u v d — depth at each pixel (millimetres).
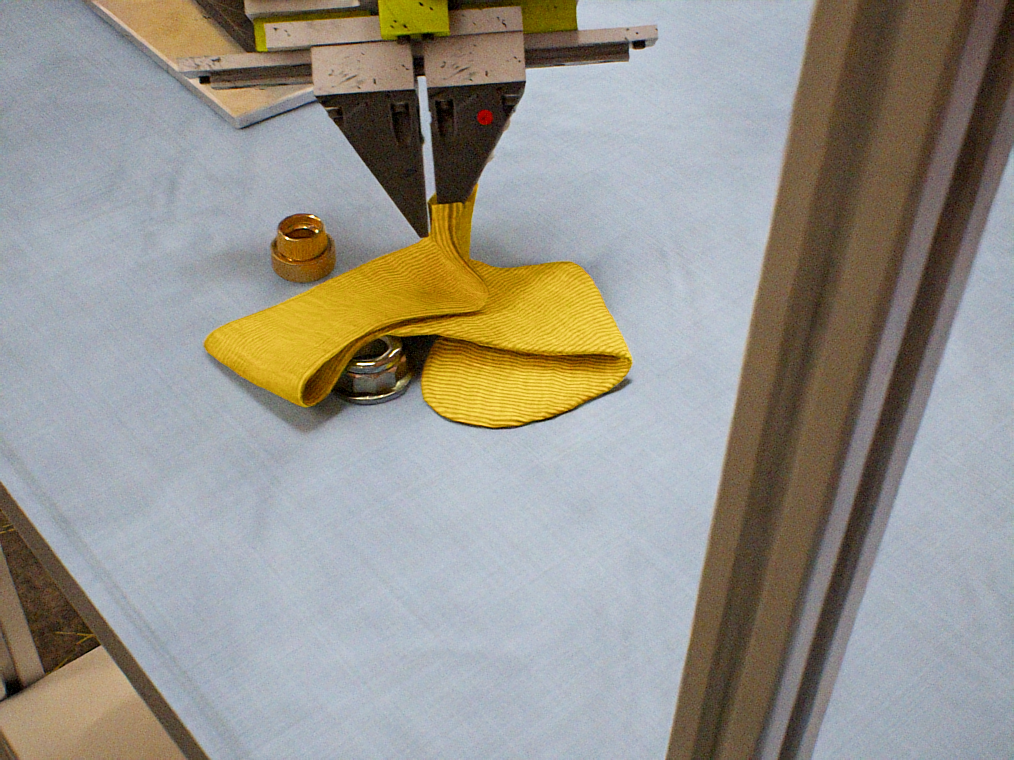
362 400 575
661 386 590
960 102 150
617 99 760
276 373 563
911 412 193
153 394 578
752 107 758
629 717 469
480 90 574
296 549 519
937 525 536
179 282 633
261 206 678
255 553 517
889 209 160
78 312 616
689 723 250
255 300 625
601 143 728
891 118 154
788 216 173
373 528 527
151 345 601
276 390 563
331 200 684
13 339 601
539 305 613
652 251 660
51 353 595
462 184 591
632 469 554
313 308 605
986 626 501
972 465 561
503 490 544
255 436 562
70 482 541
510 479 548
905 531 534
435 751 457
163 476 544
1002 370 604
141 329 608
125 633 489
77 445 555
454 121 580
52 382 582
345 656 484
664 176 707
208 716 465
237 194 685
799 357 189
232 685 474
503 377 587
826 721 470
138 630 490
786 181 171
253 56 580
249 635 489
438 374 586
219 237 659
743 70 787
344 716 466
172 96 750
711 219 680
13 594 1057
